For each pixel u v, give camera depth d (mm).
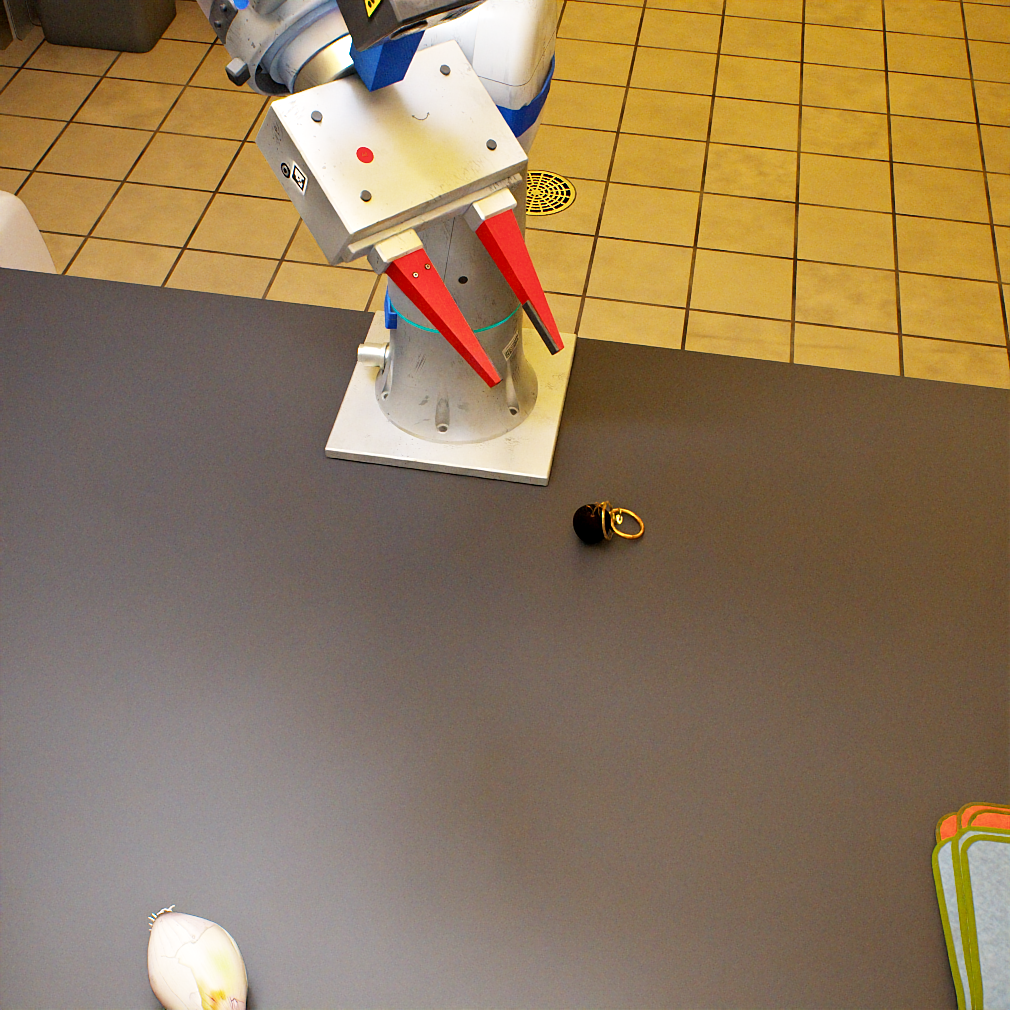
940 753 1056
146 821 1000
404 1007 908
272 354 1368
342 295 2647
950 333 2606
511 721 1068
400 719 1067
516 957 934
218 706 1072
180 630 1123
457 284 1150
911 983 927
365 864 980
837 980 927
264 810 1009
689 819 1011
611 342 1392
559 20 3443
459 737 1057
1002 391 1352
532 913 957
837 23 3462
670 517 1224
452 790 1024
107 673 1092
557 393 1316
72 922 945
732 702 1085
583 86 3218
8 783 1020
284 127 681
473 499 1234
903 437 1303
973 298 2683
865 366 2533
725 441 1294
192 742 1048
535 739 1057
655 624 1138
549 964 931
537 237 2794
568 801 1019
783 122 3125
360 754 1044
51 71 3215
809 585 1172
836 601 1160
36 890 961
